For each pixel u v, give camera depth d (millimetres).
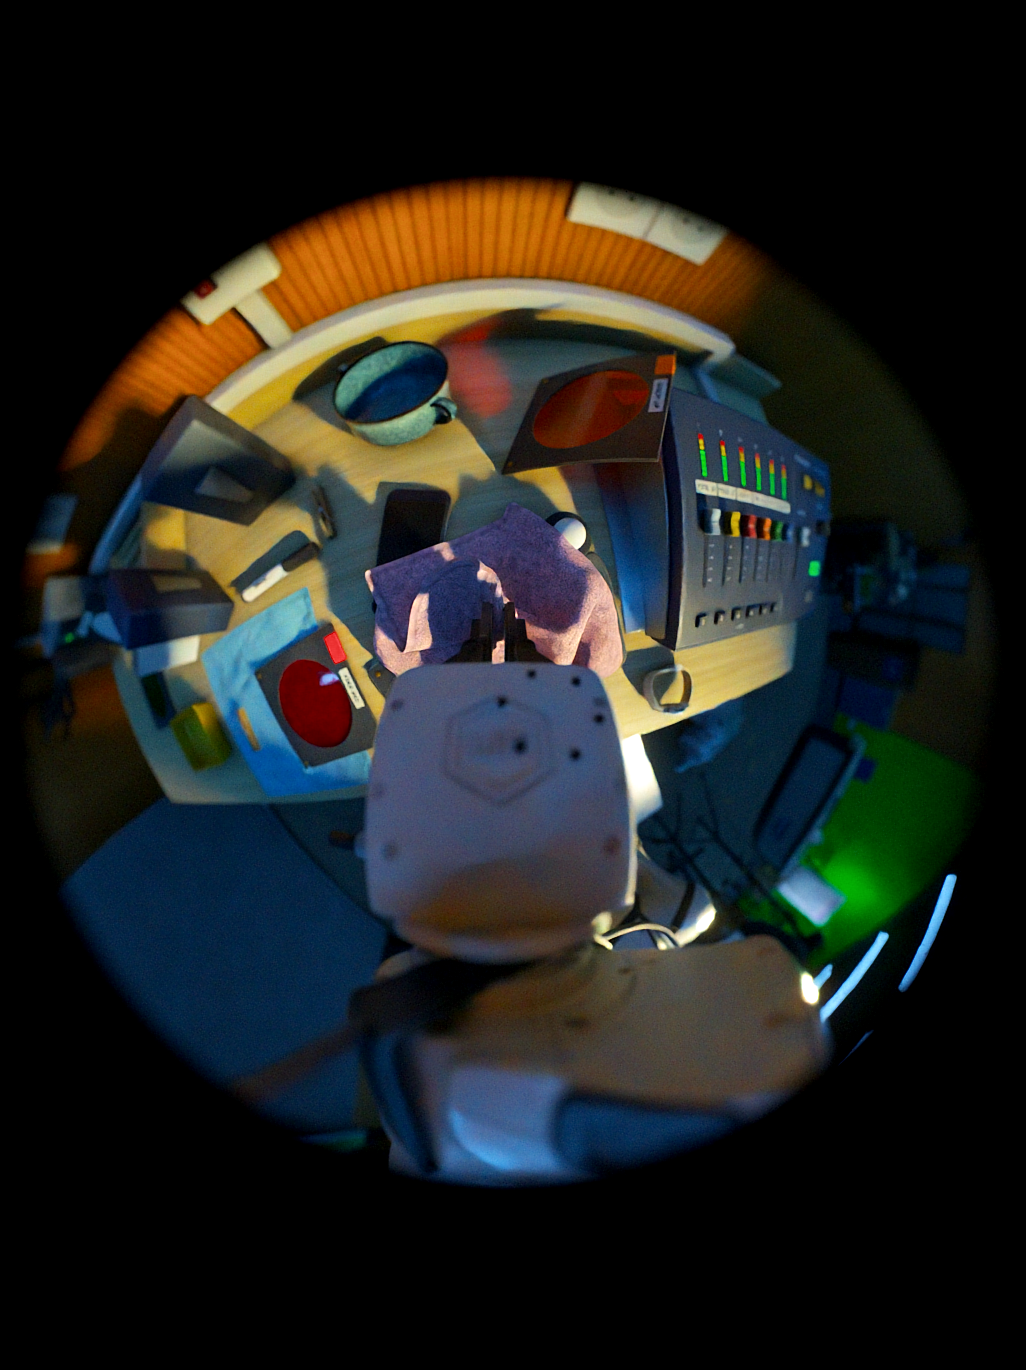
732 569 191
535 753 80
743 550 181
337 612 234
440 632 213
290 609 224
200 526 160
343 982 994
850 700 1517
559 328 126
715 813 1745
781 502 150
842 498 372
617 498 223
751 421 105
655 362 93
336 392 113
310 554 199
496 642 177
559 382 155
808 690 1579
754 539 175
